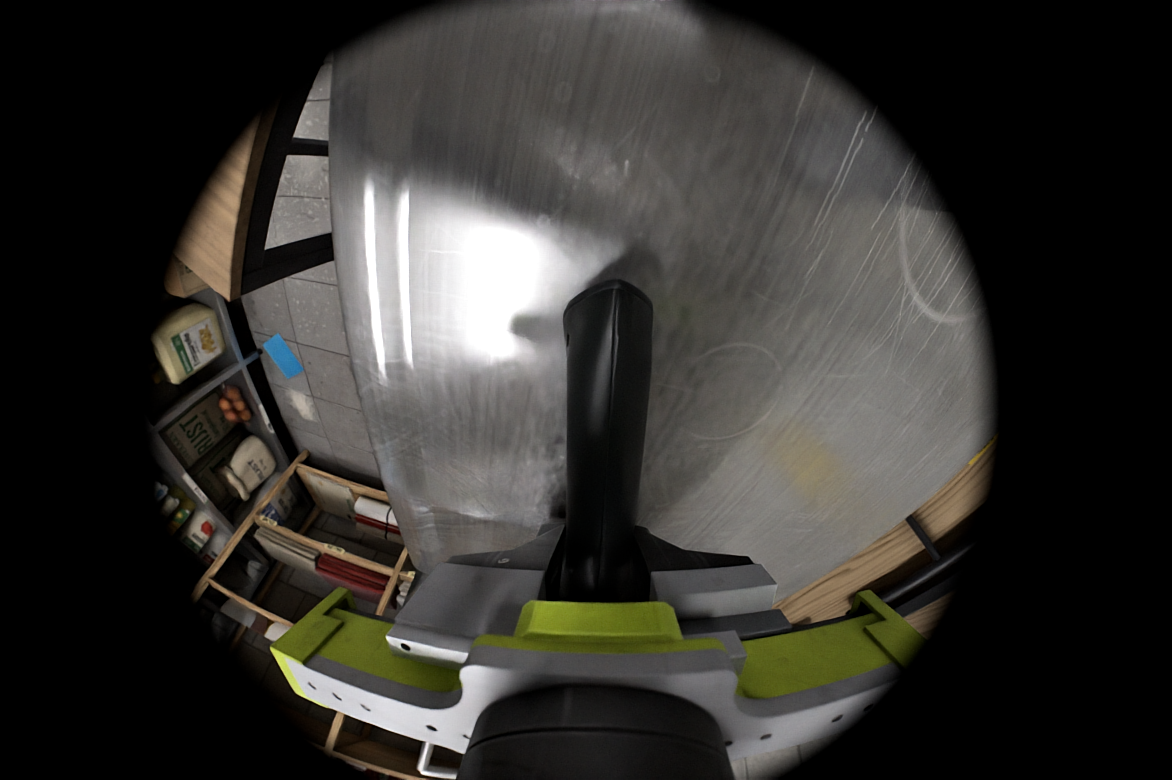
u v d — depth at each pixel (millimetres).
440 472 218
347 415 1280
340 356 1079
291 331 1014
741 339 139
